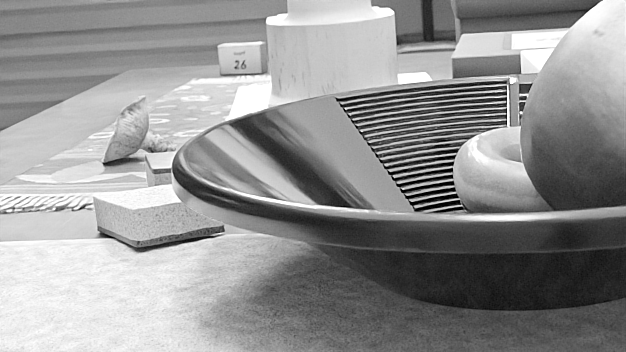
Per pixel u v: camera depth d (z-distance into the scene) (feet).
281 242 2.150
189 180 1.681
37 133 3.642
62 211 2.584
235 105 3.520
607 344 1.542
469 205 1.991
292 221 1.462
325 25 3.337
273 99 3.474
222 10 12.464
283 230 1.475
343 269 1.957
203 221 2.205
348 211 1.421
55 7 12.716
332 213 1.429
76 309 1.857
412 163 2.265
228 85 4.324
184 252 2.134
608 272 1.549
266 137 2.156
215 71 4.831
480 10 4.001
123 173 2.898
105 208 2.289
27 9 12.769
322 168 2.165
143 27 12.658
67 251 2.203
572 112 1.652
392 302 1.773
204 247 2.157
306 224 1.447
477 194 1.957
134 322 1.774
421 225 1.368
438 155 2.286
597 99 1.629
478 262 1.505
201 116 3.670
